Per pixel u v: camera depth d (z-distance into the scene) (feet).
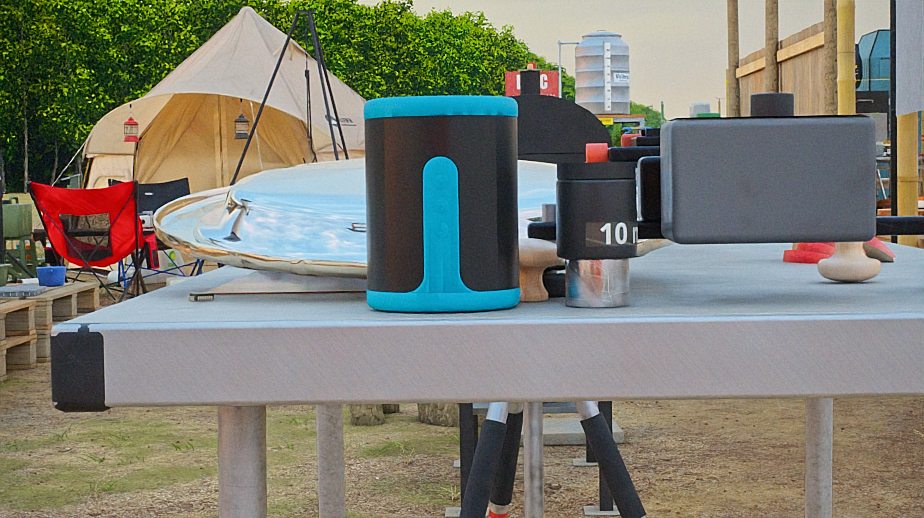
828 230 3.051
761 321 2.890
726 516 13.716
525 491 7.928
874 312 2.900
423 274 2.983
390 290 3.013
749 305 3.061
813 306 3.018
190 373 2.916
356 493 14.949
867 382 2.890
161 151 46.645
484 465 7.642
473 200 2.984
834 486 14.917
